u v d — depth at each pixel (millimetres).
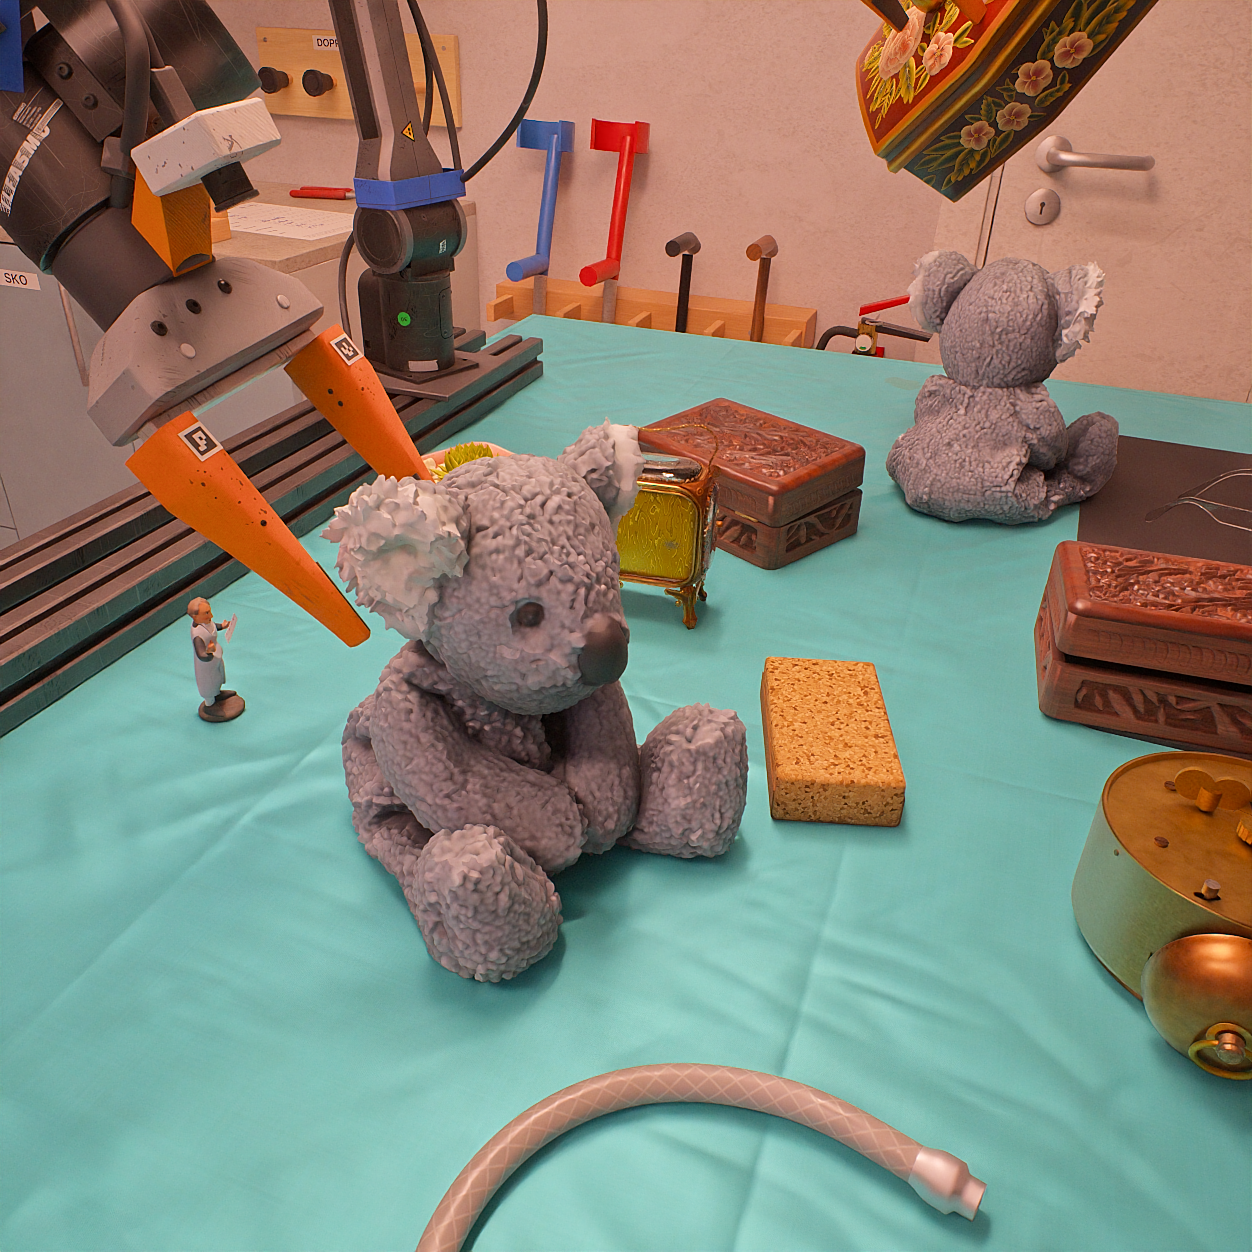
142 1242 333
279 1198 347
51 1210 341
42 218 370
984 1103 384
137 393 364
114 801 514
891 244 1674
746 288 1789
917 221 1645
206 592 684
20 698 561
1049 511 821
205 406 395
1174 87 1447
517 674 411
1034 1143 371
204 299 394
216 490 373
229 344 394
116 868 475
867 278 1712
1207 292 1547
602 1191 352
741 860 490
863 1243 339
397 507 381
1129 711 575
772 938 450
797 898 470
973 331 782
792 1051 401
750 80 1635
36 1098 376
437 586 403
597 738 477
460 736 448
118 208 377
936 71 754
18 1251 330
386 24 846
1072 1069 398
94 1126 367
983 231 1615
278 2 1846
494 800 439
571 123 1689
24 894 460
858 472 771
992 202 1592
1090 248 1574
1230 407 1094
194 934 443
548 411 1026
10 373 1695
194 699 590
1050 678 584
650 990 424
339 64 1841
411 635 417
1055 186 1553
